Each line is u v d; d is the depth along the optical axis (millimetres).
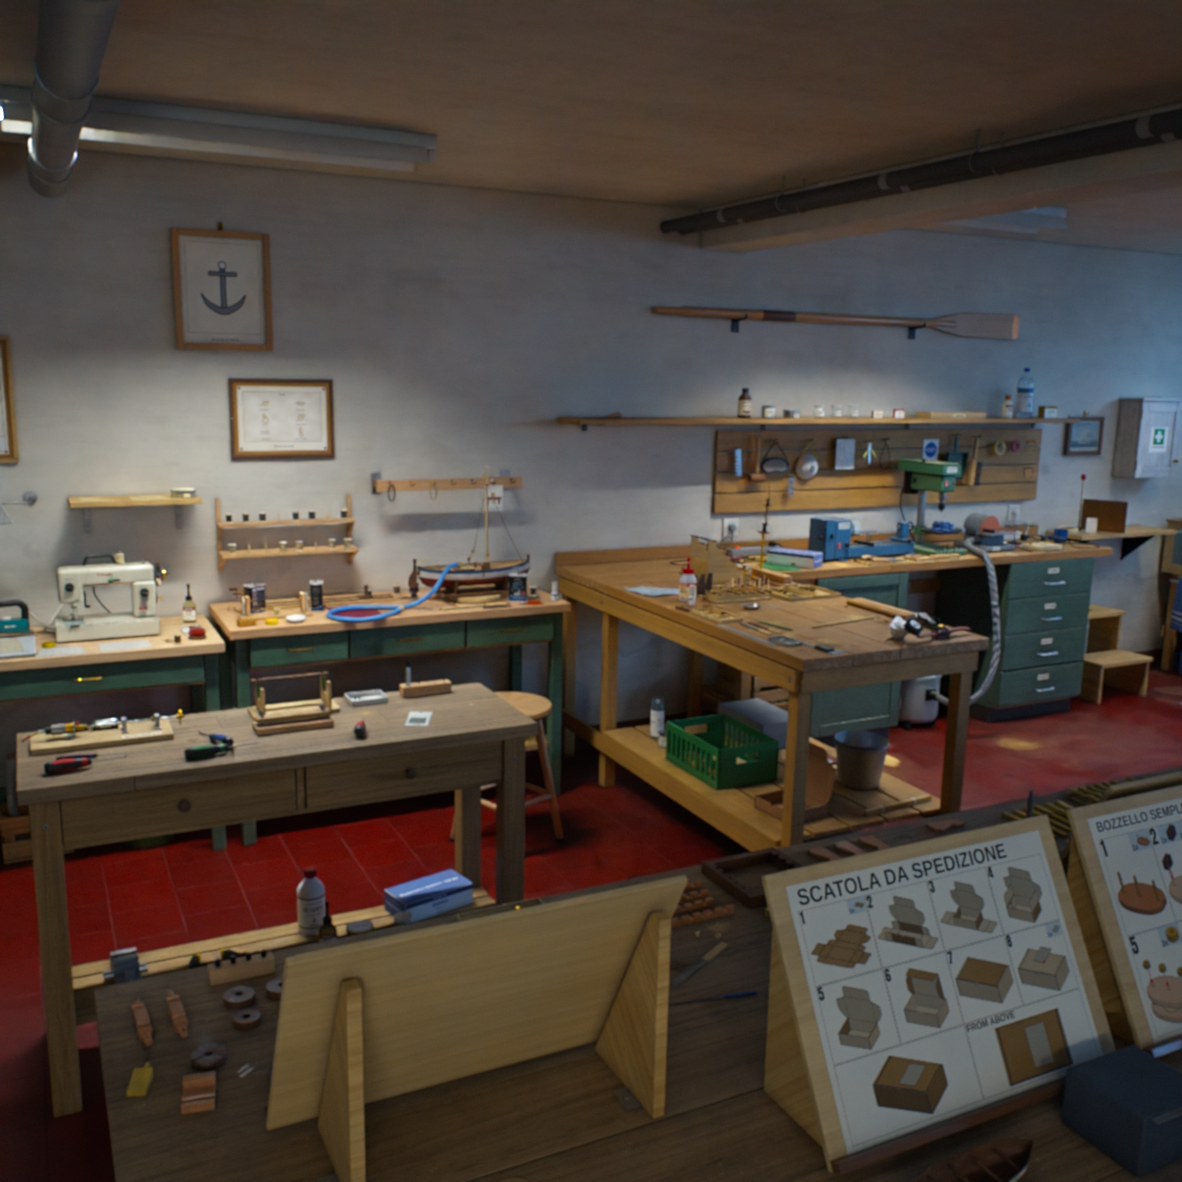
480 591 4437
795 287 5205
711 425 5137
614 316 4823
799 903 1349
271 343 4189
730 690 5163
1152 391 6399
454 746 2810
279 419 4271
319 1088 1306
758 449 5200
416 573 4341
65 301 3888
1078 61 2550
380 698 3039
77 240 3871
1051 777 4894
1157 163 2959
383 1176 1261
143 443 4080
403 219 4351
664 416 5019
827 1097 1288
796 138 3432
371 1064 1318
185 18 2360
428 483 4462
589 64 2653
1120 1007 1550
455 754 2853
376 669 4631
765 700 5028
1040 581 5559
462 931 1215
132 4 2275
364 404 4413
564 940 1312
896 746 5267
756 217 4378
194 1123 1343
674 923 1839
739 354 5135
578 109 3108
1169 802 1650
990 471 5927
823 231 4270
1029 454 6031
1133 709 5938
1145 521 6570
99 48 1901
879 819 3746
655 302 4898
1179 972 1558
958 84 2769
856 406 5269
